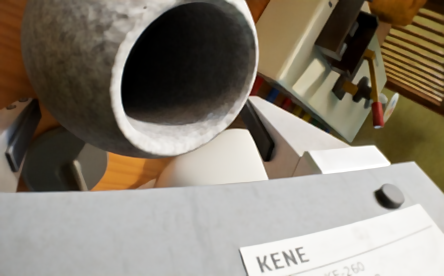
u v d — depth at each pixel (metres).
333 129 0.364
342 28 0.201
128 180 0.226
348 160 0.075
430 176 1.209
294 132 0.092
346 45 0.243
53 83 0.071
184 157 0.188
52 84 0.072
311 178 0.054
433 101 1.140
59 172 0.166
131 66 0.147
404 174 0.060
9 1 0.107
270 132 0.097
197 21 0.109
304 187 0.051
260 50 0.221
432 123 1.248
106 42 0.062
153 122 0.104
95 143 0.086
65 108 0.075
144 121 0.102
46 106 0.086
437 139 1.219
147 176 0.239
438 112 1.153
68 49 0.065
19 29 0.118
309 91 0.249
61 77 0.068
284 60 0.206
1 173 0.065
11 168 0.071
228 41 0.101
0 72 0.121
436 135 1.226
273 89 0.278
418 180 0.059
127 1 0.062
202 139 0.101
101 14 0.062
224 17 0.089
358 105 0.372
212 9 0.088
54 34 0.066
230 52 0.103
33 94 0.140
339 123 0.350
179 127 0.105
